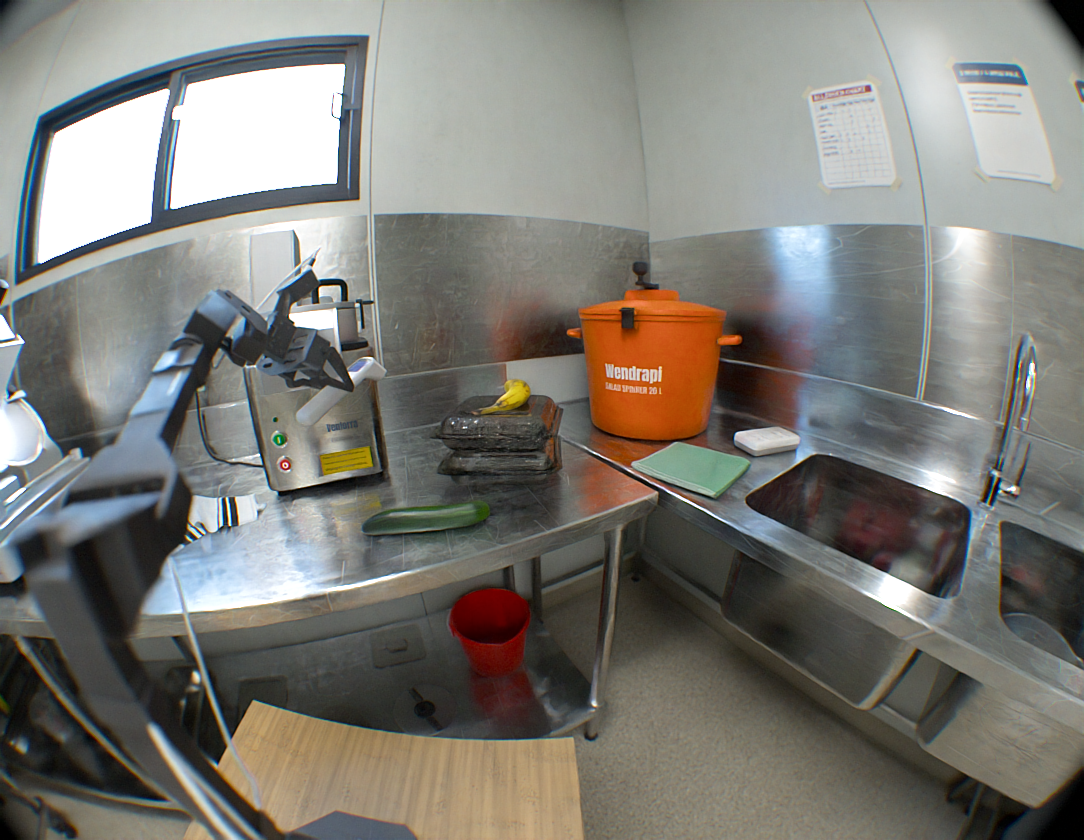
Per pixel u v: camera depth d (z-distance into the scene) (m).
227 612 0.343
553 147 1.048
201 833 0.134
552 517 0.578
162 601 0.319
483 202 1.002
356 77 0.723
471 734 0.754
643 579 1.637
